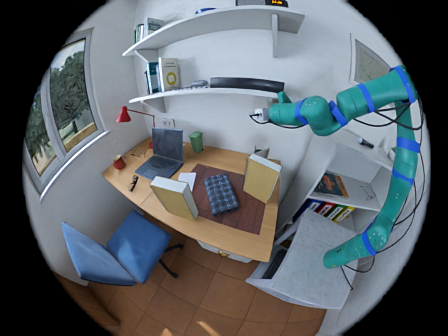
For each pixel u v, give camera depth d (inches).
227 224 19.70
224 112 31.05
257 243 16.92
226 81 17.53
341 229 16.06
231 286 28.46
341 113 7.13
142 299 18.75
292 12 5.70
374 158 11.57
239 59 21.03
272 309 19.71
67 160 15.83
